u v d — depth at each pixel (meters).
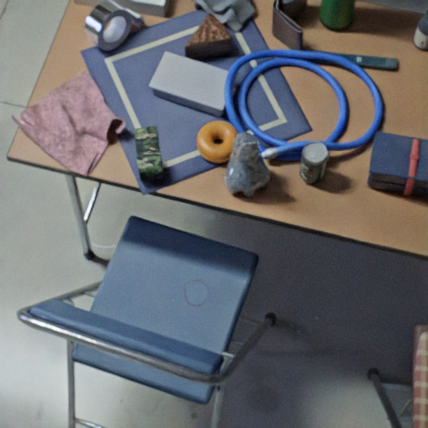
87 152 2.133
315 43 2.256
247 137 1.988
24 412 2.611
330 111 2.181
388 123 2.167
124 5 2.274
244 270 2.290
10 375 2.654
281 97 2.195
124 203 2.866
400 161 2.036
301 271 2.772
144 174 2.070
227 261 2.300
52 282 2.765
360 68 2.198
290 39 2.208
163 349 1.875
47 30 3.123
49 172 2.910
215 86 2.161
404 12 2.290
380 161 2.036
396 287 2.750
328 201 2.088
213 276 2.285
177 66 2.183
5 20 3.140
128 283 2.279
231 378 2.645
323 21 2.259
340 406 2.611
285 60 2.217
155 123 2.170
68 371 2.323
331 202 2.087
